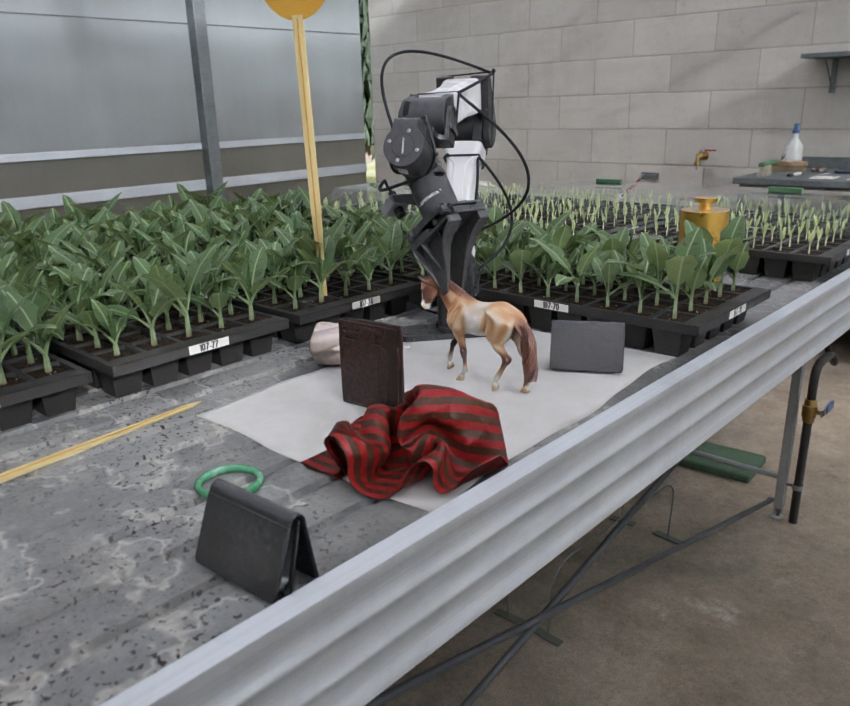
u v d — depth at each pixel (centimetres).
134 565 69.3
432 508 77.6
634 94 468.3
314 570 65.8
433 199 106.9
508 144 540.3
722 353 114.2
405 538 67.7
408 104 109.4
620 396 105.6
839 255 166.2
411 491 81.1
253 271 128.5
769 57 411.9
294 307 133.7
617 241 133.2
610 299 134.4
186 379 117.6
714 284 122.7
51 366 107.1
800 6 395.9
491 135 132.8
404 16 574.8
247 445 93.6
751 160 431.5
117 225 174.2
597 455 90.4
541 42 502.5
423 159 102.8
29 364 107.6
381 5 587.4
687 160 456.3
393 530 73.8
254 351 126.8
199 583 66.4
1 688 55.0
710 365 111.0
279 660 57.9
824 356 218.2
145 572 69.4
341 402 106.1
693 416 110.7
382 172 631.9
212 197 217.2
